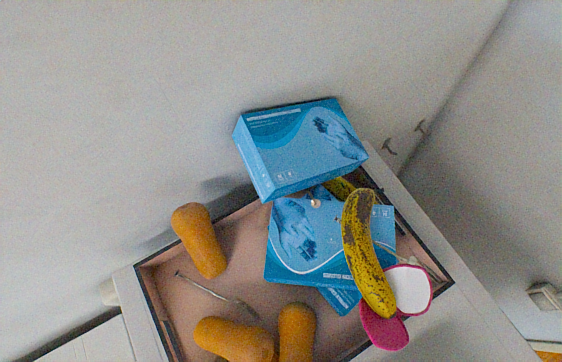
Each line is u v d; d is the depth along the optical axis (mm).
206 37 316
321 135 471
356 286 409
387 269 389
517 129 697
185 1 276
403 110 741
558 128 616
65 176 370
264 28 344
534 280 866
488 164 820
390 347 340
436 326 487
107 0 245
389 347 340
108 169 398
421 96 727
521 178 748
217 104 403
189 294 512
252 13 321
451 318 491
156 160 432
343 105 574
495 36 643
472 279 515
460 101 806
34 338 728
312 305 499
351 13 393
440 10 486
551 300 800
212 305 504
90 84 294
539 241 787
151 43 292
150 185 471
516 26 597
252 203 539
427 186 1125
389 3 413
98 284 664
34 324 664
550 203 709
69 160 354
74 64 271
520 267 891
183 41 307
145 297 473
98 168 387
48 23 237
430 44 555
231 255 538
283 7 334
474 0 512
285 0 328
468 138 841
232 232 556
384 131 789
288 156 430
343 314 443
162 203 530
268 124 441
